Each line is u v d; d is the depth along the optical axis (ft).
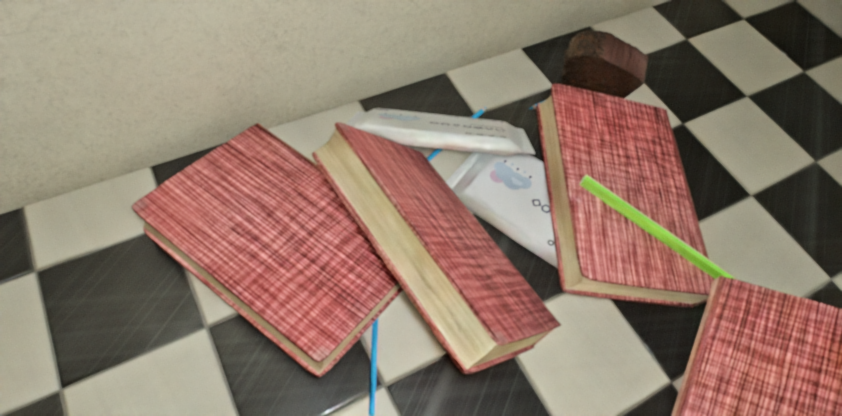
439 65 1.903
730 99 2.030
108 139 1.465
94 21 1.200
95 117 1.392
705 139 1.908
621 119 1.686
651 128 1.712
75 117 1.364
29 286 1.388
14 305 1.359
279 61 1.541
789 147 1.930
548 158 1.634
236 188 1.457
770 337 1.274
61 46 1.208
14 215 1.486
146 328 1.362
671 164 1.660
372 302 1.321
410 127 1.546
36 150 1.384
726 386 1.247
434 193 1.435
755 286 1.346
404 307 1.463
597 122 1.643
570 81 1.860
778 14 2.346
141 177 1.591
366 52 1.680
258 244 1.366
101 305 1.381
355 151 1.249
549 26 2.039
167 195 1.408
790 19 2.336
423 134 1.521
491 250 1.432
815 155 1.923
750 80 2.099
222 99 1.548
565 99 1.648
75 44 1.220
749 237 1.703
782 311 1.296
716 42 2.201
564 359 1.432
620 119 1.685
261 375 1.331
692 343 1.494
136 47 1.297
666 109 1.786
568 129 1.589
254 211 1.423
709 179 1.812
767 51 2.204
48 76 1.247
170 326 1.371
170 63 1.375
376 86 1.827
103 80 1.322
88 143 1.444
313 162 1.558
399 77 1.848
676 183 1.626
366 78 1.772
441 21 1.735
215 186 1.450
